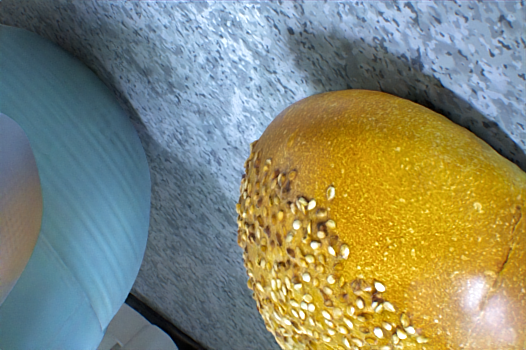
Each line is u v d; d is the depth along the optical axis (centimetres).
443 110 22.0
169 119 32.7
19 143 16.2
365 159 20.8
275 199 22.1
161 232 40.4
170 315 47.1
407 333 20.8
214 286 40.1
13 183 15.8
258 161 22.9
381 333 20.9
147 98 32.8
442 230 20.1
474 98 21.0
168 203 37.7
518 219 20.1
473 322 20.3
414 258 20.3
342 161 21.0
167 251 41.4
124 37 31.1
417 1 20.3
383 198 20.5
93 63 34.1
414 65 21.7
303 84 25.4
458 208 20.1
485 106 20.9
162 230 40.2
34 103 31.2
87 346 32.8
